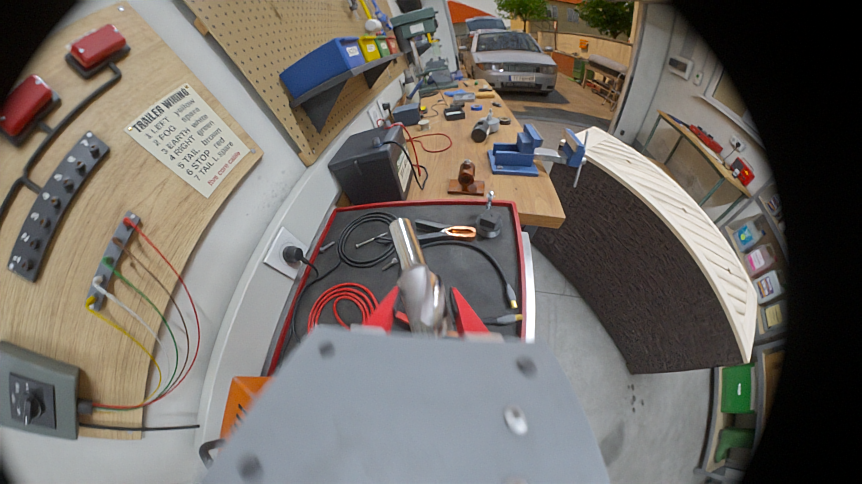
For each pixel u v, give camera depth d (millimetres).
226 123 188
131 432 91
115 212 91
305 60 188
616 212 391
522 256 243
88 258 68
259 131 259
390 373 53
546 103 1677
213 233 239
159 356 168
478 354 54
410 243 154
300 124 316
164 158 128
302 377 54
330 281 384
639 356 410
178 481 134
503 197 371
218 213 240
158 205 142
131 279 125
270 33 144
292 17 148
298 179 381
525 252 280
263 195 311
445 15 680
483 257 279
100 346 82
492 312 242
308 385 51
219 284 262
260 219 318
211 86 141
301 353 64
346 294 348
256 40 135
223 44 98
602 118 1088
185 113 124
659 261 247
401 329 286
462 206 335
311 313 362
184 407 193
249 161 251
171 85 82
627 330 491
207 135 169
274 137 292
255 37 129
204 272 235
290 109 279
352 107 459
